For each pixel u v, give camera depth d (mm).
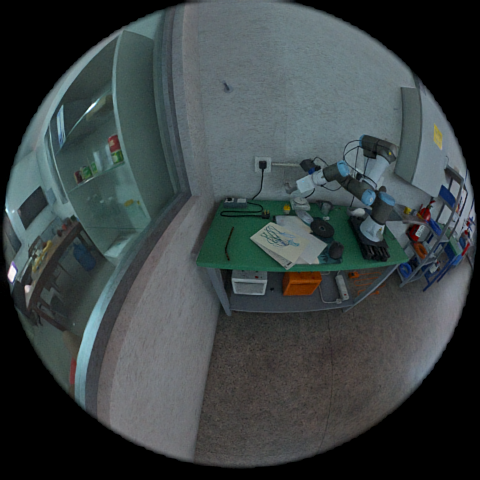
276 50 265
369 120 399
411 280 788
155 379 222
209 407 435
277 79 396
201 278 699
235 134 626
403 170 434
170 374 302
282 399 468
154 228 411
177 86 325
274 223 656
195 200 629
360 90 293
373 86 226
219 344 851
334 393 389
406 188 559
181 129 460
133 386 134
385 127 375
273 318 992
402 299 758
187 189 619
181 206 578
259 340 864
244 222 678
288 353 756
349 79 273
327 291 918
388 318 695
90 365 80
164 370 281
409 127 235
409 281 794
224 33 190
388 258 423
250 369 691
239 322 988
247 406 450
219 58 327
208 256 529
